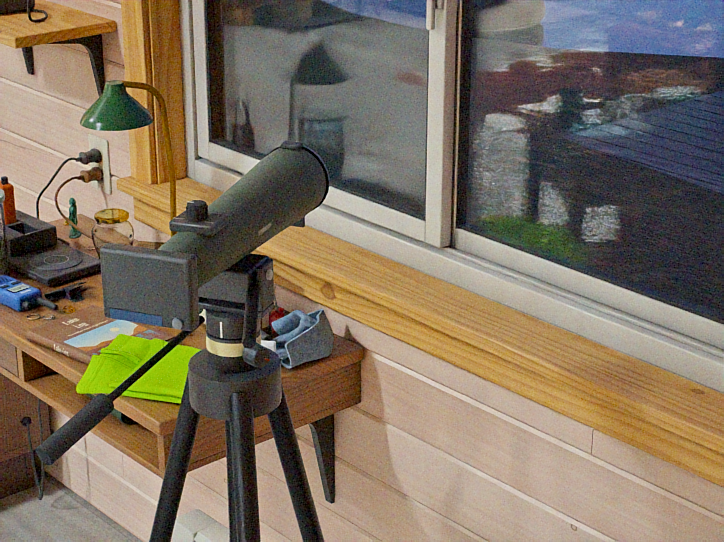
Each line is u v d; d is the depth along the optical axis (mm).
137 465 3218
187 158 2888
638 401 2012
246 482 1714
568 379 2097
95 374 2375
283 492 2808
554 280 2279
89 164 3053
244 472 1712
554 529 2263
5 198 2871
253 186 1711
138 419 2287
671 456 2028
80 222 3067
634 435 2070
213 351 1717
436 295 2355
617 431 2093
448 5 2266
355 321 2508
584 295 2239
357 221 2551
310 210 1818
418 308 2309
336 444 2639
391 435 2512
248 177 1737
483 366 2272
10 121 3263
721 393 2035
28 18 2792
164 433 2253
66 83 3038
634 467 2105
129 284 1509
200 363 1744
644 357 2126
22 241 2832
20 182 3299
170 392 2298
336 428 2627
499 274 2327
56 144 3133
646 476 2092
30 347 2508
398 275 2433
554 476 2234
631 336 2135
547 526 2274
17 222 2897
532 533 2304
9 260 2813
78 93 3011
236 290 1676
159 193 2816
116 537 3312
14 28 2768
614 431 2097
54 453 1554
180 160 2885
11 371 2617
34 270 2765
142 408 2288
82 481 3439
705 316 2080
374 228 2519
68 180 2967
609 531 2175
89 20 2834
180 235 1579
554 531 2265
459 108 2347
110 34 2864
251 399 1711
